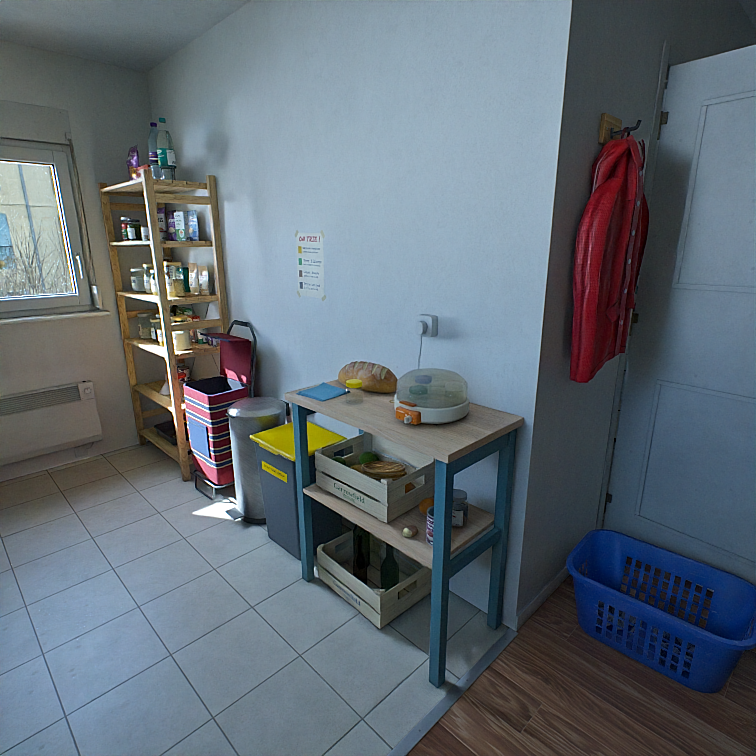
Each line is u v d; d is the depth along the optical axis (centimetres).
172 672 163.9
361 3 173.5
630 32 151.2
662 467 204.6
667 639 170.3
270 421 237.2
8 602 196.7
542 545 183.6
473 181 155.2
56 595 200.4
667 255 188.5
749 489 181.3
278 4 205.7
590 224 144.4
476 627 182.0
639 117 169.0
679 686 157.3
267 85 222.2
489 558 182.2
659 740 140.4
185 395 272.7
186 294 296.4
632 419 210.8
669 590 182.6
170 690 157.3
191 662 167.8
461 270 165.4
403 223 179.9
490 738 141.3
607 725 144.8
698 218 178.3
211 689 157.6
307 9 193.8
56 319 293.5
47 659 169.5
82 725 146.1
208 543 234.3
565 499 191.2
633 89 161.0
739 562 188.4
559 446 176.3
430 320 174.9
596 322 150.1
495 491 173.8
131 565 218.7
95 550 229.6
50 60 274.5
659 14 163.9
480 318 163.7
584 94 138.4
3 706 152.3
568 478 189.0
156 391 324.0
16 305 285.8
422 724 145.3
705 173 174.1
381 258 191.7
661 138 182.9
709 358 183.7
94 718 148.2
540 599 190.9
